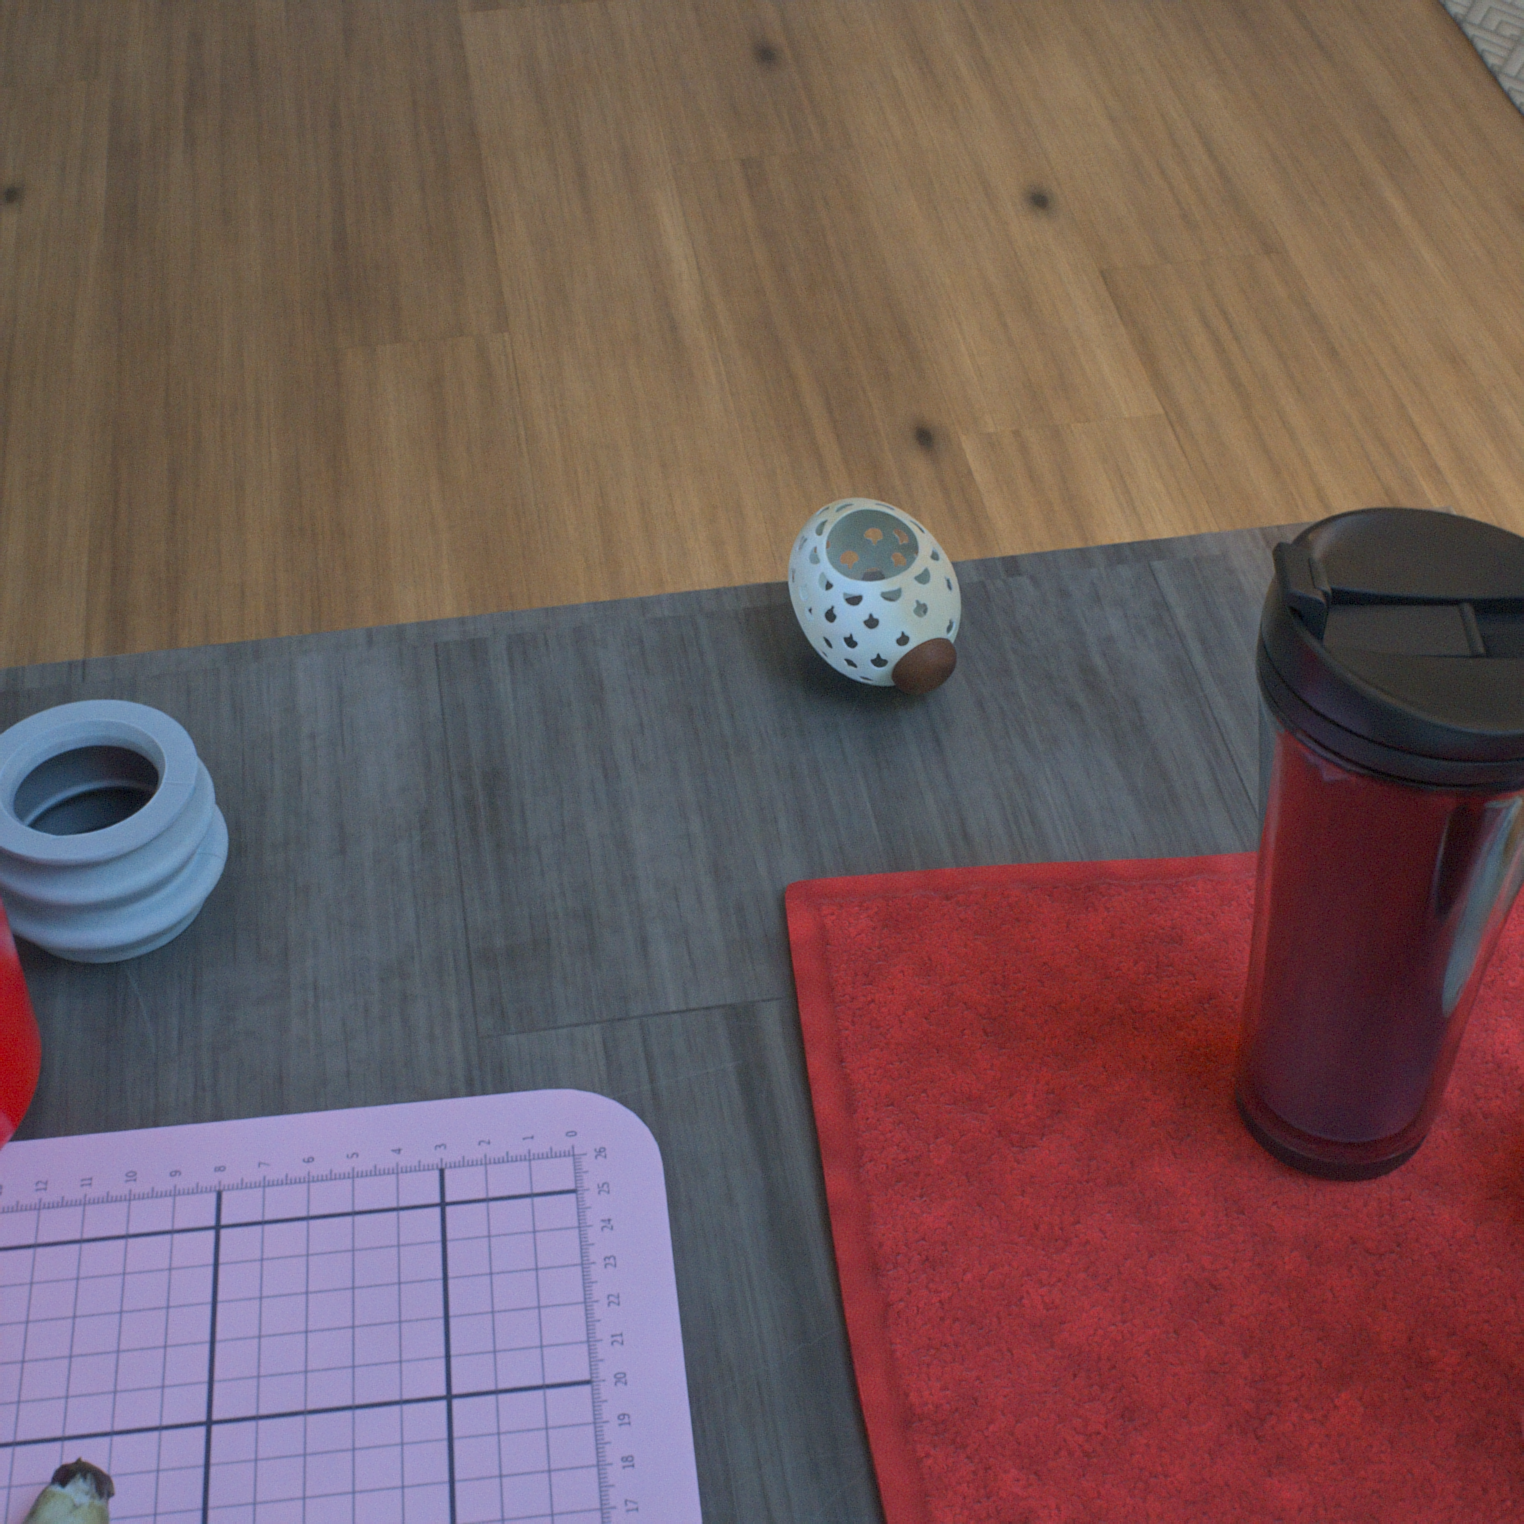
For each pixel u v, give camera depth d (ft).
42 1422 1.754
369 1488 1.716
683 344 7.892
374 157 8.705
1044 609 2.381
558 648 2.346
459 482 7.398
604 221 8.403
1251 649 2.338
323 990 2.048
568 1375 1.778
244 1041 2.010
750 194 8.517
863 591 2.214
